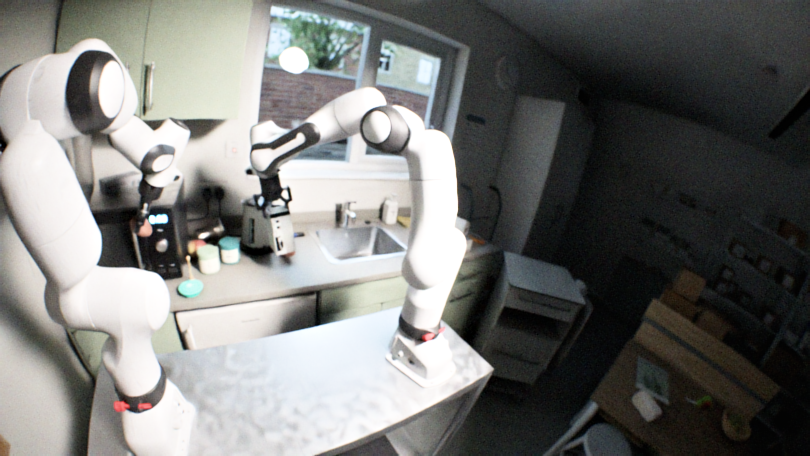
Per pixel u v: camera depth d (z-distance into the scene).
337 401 0.632
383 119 0.573
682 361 0.957
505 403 1.633
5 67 0.208
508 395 1.698
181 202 0.980
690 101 1.544
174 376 0.557
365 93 0.645
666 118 2.193
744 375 0.620
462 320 1.837
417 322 0.738
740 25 0.427
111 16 0.495
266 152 0.734
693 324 0.931
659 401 0.803
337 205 1.653
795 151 0.764
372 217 1.802
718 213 1.808
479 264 1.651
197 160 1.138
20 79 0.114
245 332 0.988
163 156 0.537
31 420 0.250
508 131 2.174
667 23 0.819
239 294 0.909
